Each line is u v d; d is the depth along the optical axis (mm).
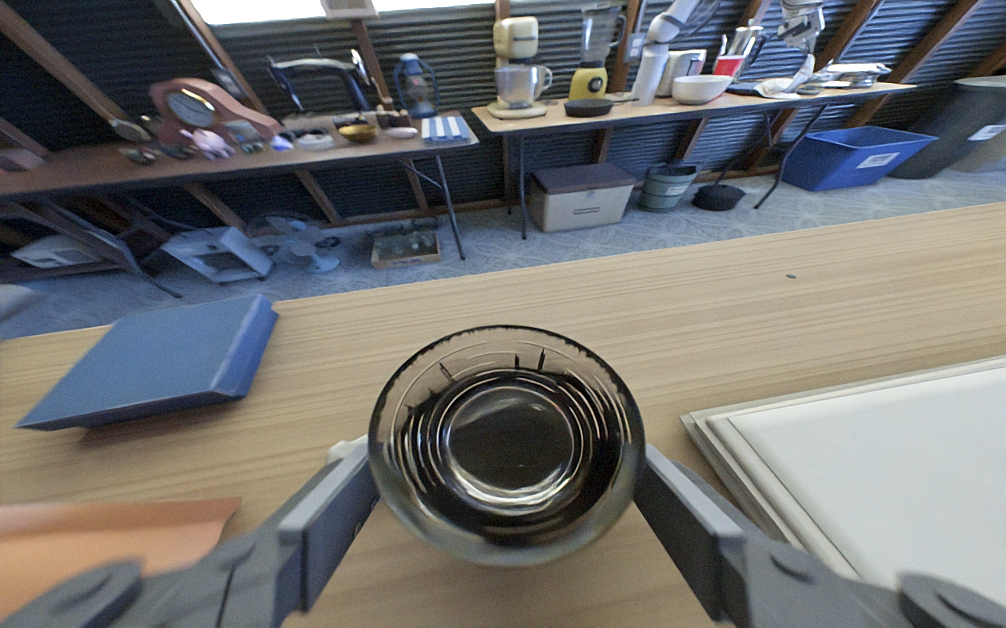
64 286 1653
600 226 1777
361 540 128
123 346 188
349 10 1062
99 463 160
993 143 1887
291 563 54
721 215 1784
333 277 1555
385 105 1414
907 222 285
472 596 113
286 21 1175
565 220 1691
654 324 209
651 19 1354
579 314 220
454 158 1776
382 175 1796
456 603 112
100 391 163
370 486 83
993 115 1624
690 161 1656
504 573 117
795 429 126
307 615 112
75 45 1143
